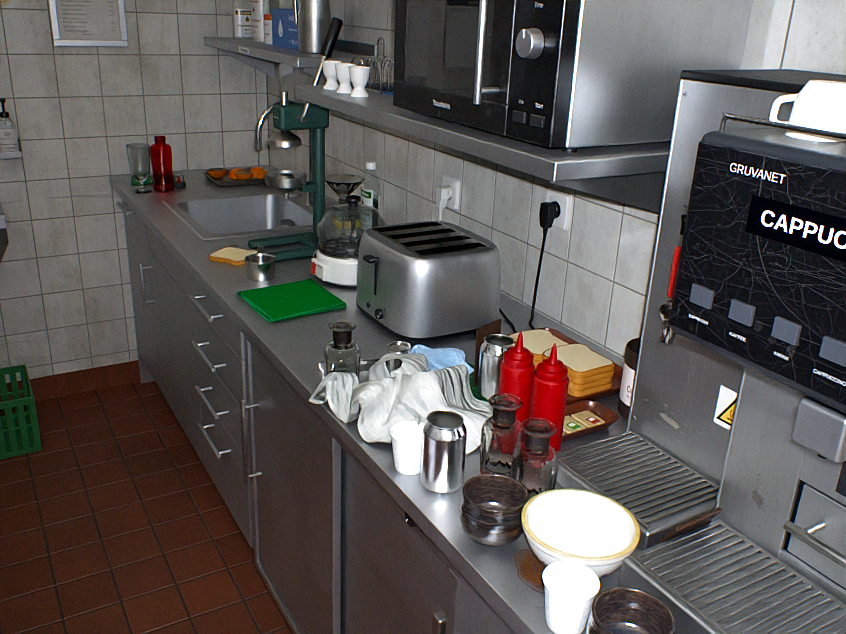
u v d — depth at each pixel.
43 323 3.156
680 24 1.206
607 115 1.194
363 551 1.588
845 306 0.683
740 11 1.260
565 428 1.369
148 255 2.846
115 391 3.344
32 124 2.900
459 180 2.133
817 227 0.694
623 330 1.673
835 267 0.686
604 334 1.727
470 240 1.779
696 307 0.826
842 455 0.762
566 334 1.789
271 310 1.829
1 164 2.893
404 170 2.388
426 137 1.443
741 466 0.998
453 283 1.685
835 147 0.722
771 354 0.755
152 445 2.962
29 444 2.869
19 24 2.775
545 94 1.151
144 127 3.098
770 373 0.764
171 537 2.470
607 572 0.983
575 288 1.787
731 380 1.128
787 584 0.922
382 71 1.895
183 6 3.022
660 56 1.207
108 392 3.333
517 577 1.026
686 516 1.105
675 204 1.168
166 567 2.341
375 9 2.392
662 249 1.204
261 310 1.824
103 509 2.588
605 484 1.164
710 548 0.978
